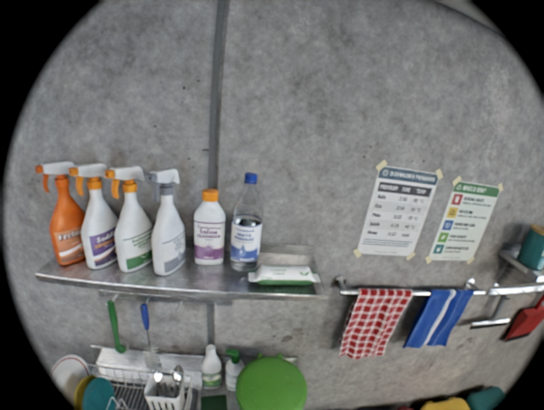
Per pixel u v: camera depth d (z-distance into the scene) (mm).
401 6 559
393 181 746
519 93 670
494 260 928
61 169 527
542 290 1072
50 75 527
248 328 919
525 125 715
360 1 549
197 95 601
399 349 1071
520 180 795
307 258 798
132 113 599
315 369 1059
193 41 552
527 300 1077
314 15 555
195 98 604
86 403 607
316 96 632
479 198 803
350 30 575
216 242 666
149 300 819
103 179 654
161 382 797
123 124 606
